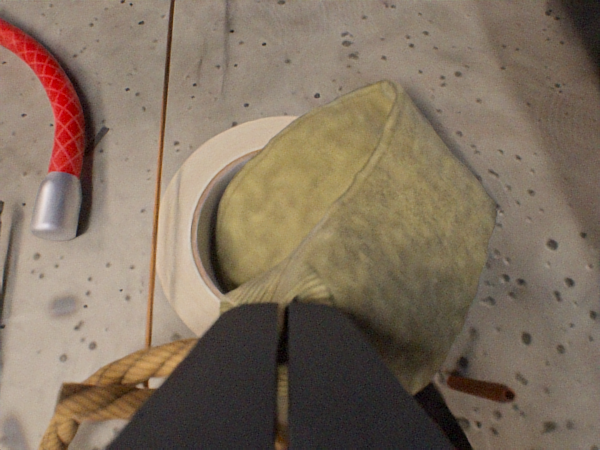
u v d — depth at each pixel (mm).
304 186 168
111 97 218
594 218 185
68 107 197
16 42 214
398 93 159
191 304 153
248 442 63
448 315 156
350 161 162
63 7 242
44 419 165
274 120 178
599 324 169
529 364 165
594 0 228
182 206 166
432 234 149
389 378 78
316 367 80
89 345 175
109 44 230
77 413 112
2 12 244
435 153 162
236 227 179
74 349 174
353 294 113
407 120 155
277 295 126
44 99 220
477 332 170
